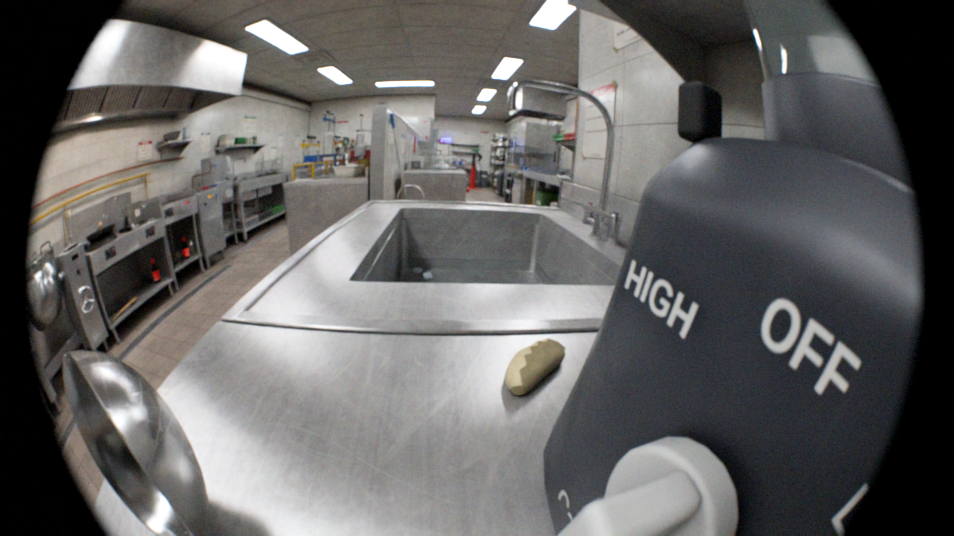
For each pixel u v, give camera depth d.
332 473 0.123
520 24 2.321
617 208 0.675
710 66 0.314
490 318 0.308
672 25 0.284
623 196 0.704
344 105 6.057
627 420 0.069
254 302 0.288
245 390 0.161
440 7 2.002
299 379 0.186
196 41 1.029
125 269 1.359
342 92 5.412
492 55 3.435
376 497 0.115
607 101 0.712
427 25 2.435
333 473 0.123
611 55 0.638
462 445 0.155
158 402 0.057
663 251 0.066
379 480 0.125
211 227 2.420
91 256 0.638
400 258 0.915
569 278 0.724
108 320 0.840
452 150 10.456
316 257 0.442
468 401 0.190
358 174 2.174
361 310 0.302
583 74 0.832
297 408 0.161
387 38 2.732
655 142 0.544
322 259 0.435
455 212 0.902
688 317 0.052
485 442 0.158
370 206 0.888
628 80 0.593
